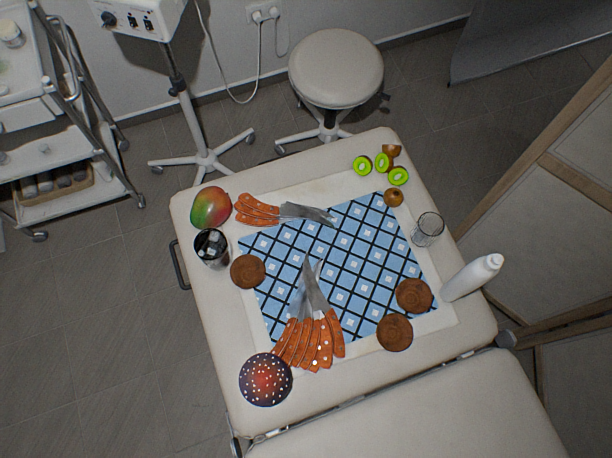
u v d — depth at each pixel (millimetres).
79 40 1668
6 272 1900
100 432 1671
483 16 1961
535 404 1057
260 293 1147
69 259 1919
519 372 1083
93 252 1930
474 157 2100
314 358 1056
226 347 1102
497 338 1185
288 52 2108
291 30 1993
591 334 1328
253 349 1101
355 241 1199
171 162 1992
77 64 1757
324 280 1159
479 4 1880
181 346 1784
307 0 1877
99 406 1703
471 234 1461
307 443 1023
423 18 2234
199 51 1914
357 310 1131
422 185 1274
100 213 1998
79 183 1816
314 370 1060
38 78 1280
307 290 1091
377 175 1276
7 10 1374
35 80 1277
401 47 2344
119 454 1644
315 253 1186
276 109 2202
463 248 1560
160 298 1856
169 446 1653
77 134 1598
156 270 1900
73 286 1875
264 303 1137
